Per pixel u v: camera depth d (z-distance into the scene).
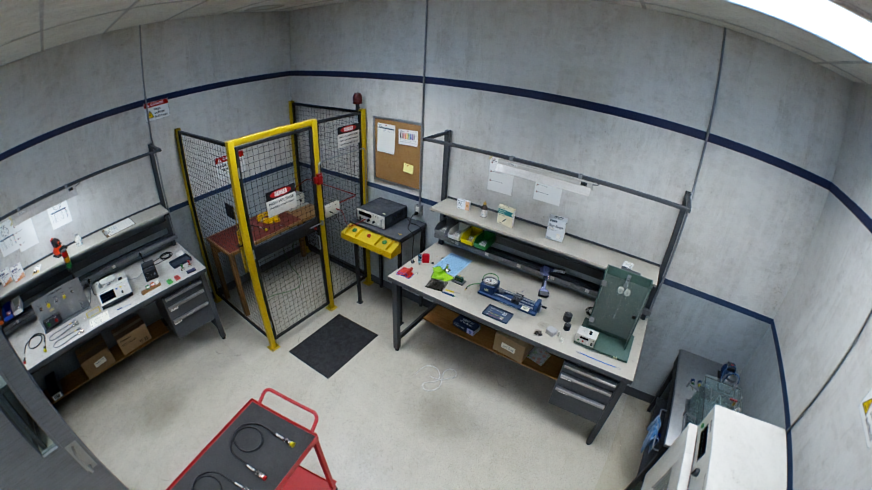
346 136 3.368
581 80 2.296
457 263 3.268
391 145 3.455
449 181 3.267
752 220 1.931
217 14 2.862
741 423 1.189
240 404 2.777
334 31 3.295
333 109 3.631
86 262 2.474
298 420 2.724
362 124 3.477
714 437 1.159
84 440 2.028
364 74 3.312
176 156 3.089
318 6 3.272
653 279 2.322
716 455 1.082
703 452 1.172
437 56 2.830
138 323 2.954
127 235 2.858
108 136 2.421
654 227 2.393
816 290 1.457
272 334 3.320
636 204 2.414
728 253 2.113
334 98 3.648
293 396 2.929
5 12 0.533
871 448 0.516
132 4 1.411
